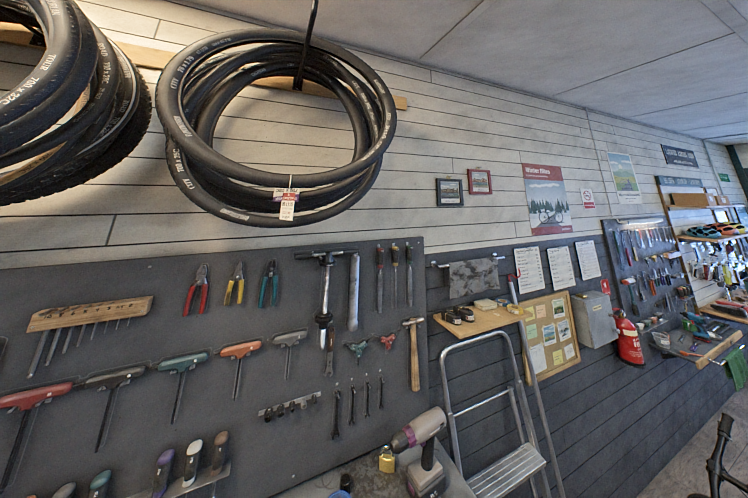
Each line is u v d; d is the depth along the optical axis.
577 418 1.231
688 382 1.709
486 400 1.020
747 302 2.115
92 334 0.619
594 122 2.098
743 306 1.909
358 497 0.703
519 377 1.085
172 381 0.669
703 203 2.117
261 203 0.738
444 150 1.312
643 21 1.050
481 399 1.045
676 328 1.775
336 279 0.908
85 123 0.520
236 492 0.666
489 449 1.006
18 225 0.637
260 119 0.957
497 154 1.480
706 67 1.422
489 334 1.120
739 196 3.276
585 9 0.984
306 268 0.875
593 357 1.385
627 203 1.977
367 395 0.840
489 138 1.486
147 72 0.840
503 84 1.659
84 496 0.565
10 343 0.575
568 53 1.291
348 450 0.793
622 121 2.337
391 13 1.013
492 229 1.313
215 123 0.766
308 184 0.651
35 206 0.658
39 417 0.566
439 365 0.985
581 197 1.735
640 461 1.336
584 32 1.123
